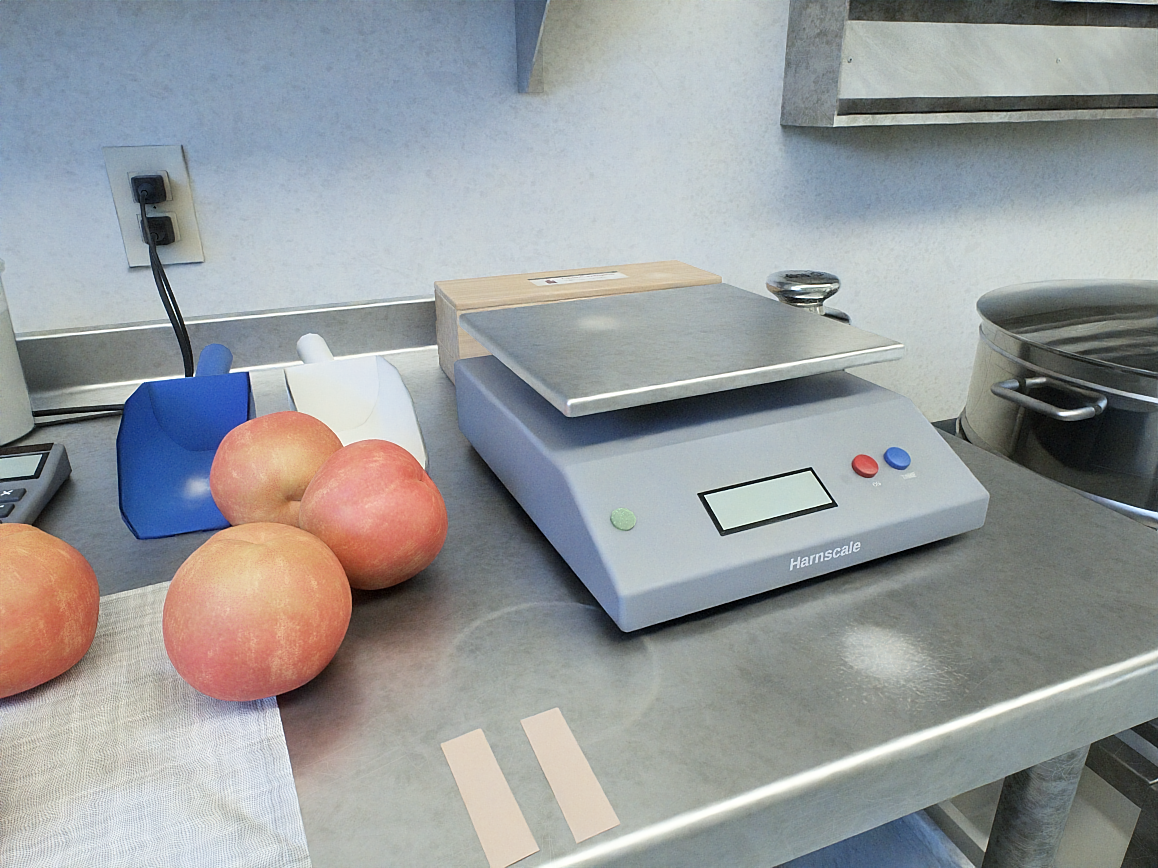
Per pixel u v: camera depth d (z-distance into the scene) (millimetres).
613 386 454
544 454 465
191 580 348
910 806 360
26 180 736
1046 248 1237
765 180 1015
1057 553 488
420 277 900
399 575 438
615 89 903
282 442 472
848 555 455
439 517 442
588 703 372
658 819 311
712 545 426
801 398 538
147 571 482
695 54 923
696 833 312
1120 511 701
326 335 856
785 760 338
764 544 433
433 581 468
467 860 296
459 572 476
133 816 315
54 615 364
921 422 523
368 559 420
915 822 531
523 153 892
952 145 1101
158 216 779
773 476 466
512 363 510
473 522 533
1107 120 1188
